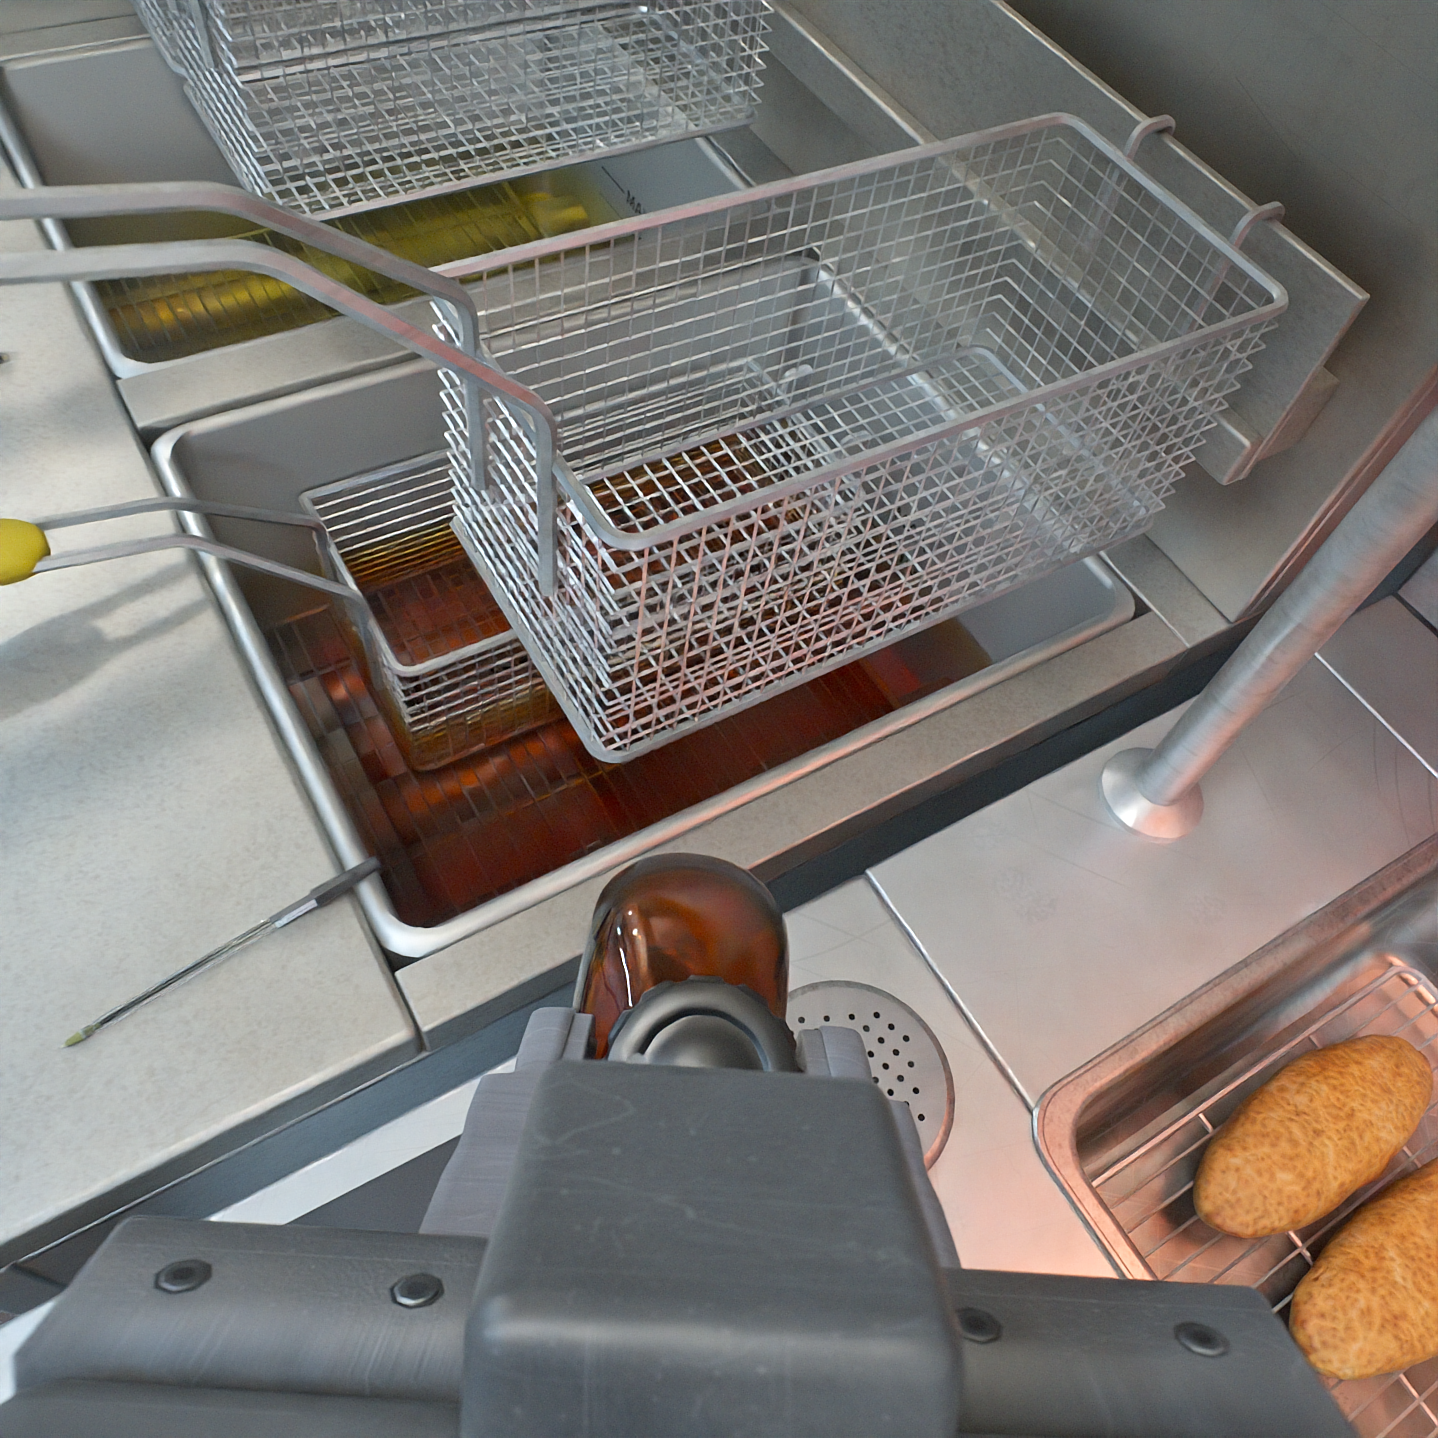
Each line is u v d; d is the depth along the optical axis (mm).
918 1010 503
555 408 768
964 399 725
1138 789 565
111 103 849
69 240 712
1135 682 631
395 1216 432
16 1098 442
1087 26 579
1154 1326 107
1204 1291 113
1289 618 448
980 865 546
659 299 745
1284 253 498
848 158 776
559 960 497
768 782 557
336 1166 442
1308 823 581
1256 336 495
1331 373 538
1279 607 453
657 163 906
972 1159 471
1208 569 646
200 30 589
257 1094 453
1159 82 557
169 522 600
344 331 687
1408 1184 545
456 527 540
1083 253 592
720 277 512
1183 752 528
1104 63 579
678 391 818
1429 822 590
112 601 569
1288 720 615
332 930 492
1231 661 487
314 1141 507
